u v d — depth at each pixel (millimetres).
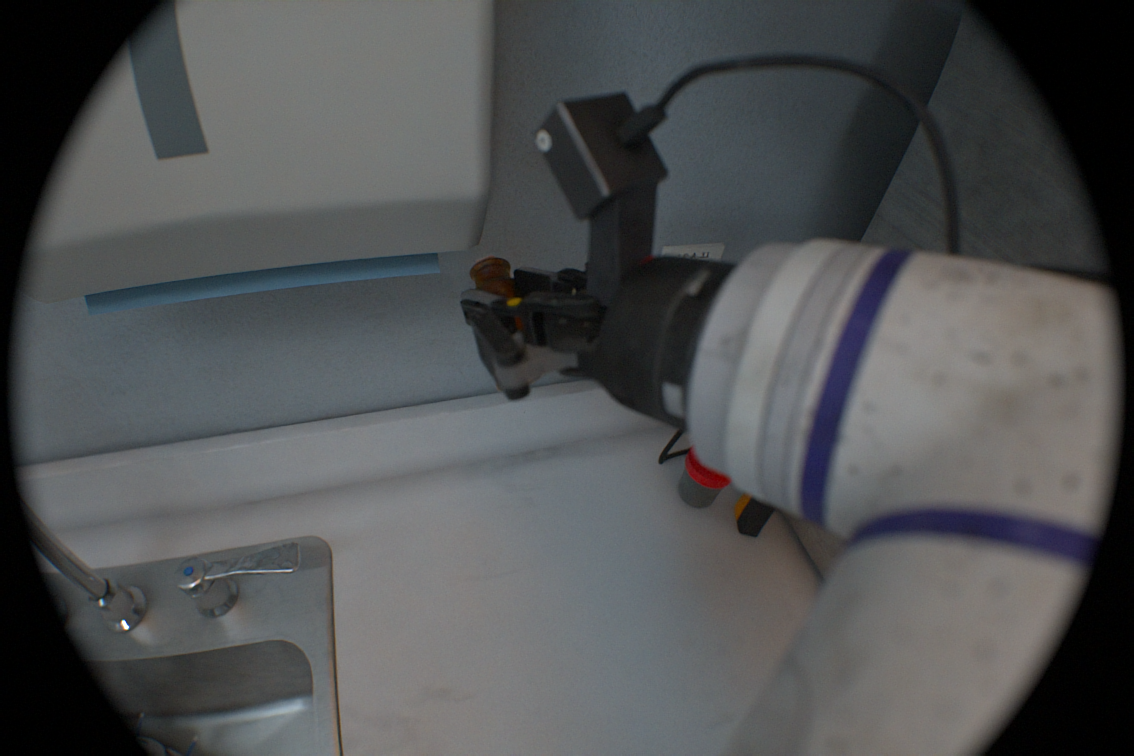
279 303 396
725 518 573
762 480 155
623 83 355
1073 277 123
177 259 243
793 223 509
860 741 72
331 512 527
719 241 496
